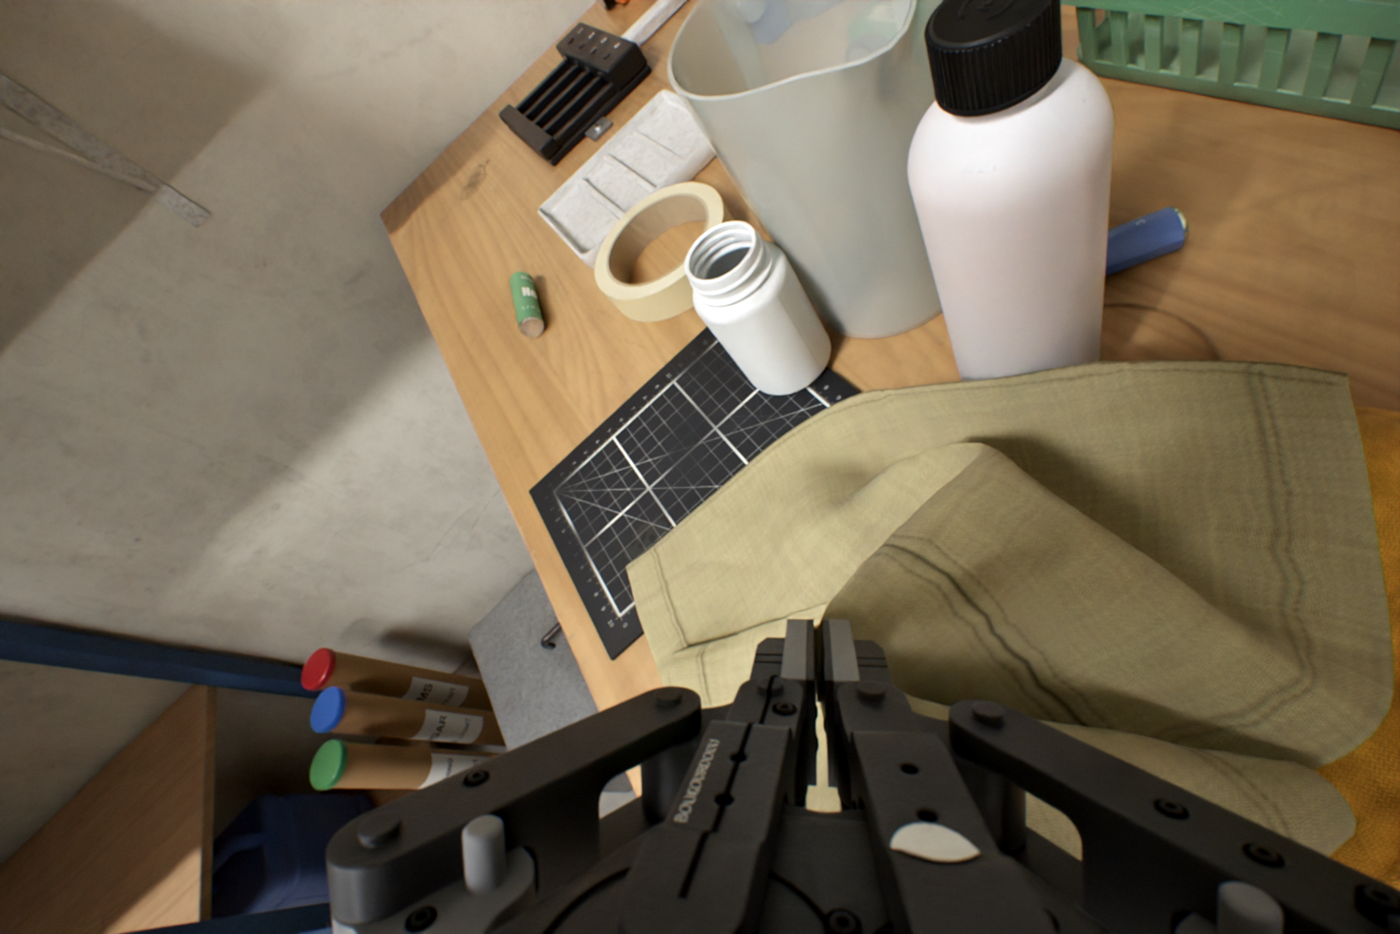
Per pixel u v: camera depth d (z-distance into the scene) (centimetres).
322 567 104.4
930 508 18.2
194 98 62.0
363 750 95.8
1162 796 7.9
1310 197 24.5
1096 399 20.4
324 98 67.0
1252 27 28.8
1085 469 21.4
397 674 113.8
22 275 63.6
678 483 32.8
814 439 28.9
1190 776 14.5
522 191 58.5
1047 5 12.9
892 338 30.9
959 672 17.4
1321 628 15.9
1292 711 14.8
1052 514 17.2
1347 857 14.3
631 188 48.2
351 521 101.7
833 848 7.3
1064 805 8.3
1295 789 14.1
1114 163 29.4
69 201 62.0
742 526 29.3
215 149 65.1
